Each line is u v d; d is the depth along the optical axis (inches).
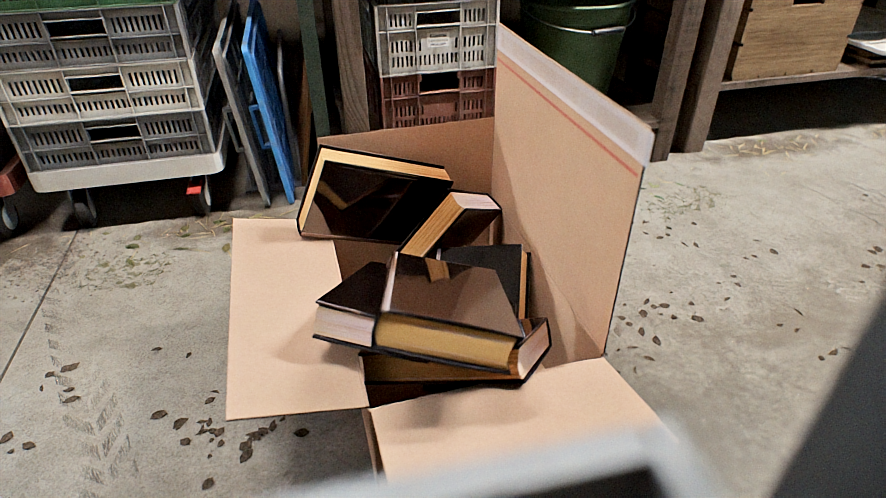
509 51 36.04
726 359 40.18
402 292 26.00
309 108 56.46
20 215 56.85
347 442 34.84
